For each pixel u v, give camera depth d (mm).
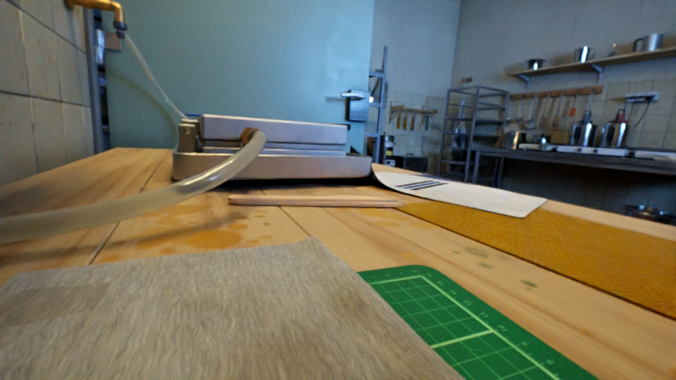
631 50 2633
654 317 149
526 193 3480
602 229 301
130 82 948
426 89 4234
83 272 154
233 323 113
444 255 212
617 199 2741
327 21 1217
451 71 4397
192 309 122
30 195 302
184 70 1012
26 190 320
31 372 90
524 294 164
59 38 661
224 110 1095
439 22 4123
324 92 1268
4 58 459
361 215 304
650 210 2425
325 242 223
